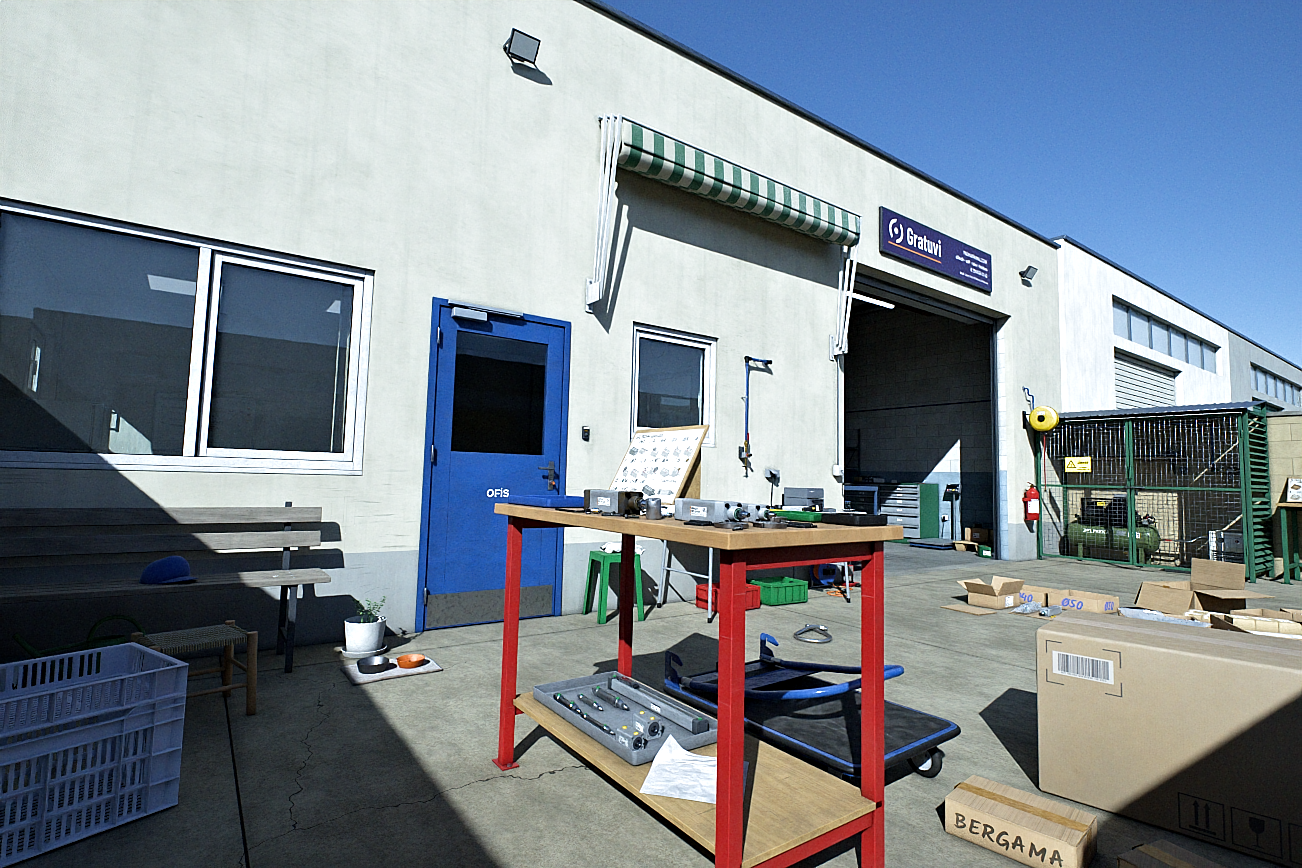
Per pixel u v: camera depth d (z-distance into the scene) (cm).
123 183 317.4
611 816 183.9
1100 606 494.2
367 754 219.9
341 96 379.1
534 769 212.1
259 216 351.3
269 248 353.3
